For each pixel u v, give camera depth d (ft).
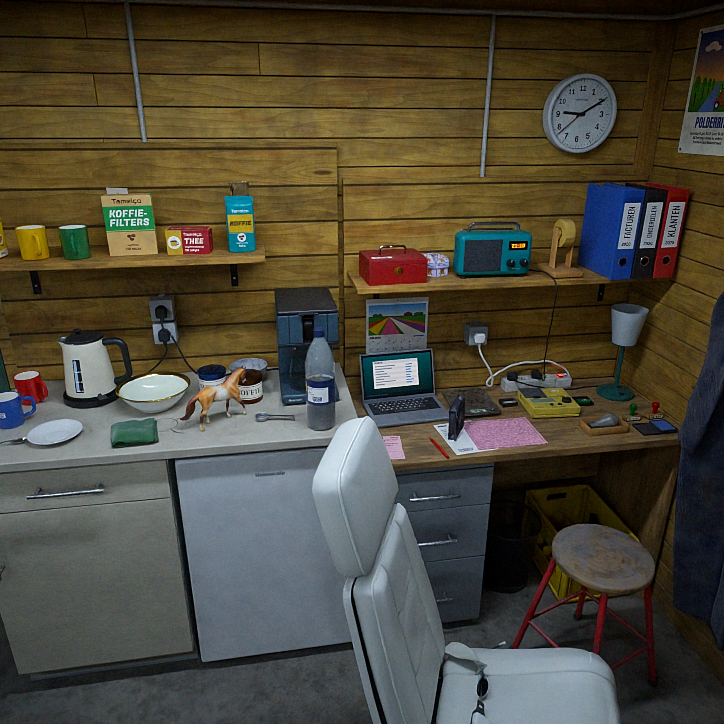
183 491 5.895
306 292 6.712
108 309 6.843
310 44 6.337
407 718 4.499
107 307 6.832
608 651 7.110
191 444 5.716
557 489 8.680
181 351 7.177
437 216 7.095
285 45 6.296
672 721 6.296
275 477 6.015
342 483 4.060
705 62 6.363
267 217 6.763
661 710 6.411
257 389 6.484
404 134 6.841
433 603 5.488
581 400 7.543
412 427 6.993
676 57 6.805
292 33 6.266
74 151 6.182
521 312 7.762
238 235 6.177
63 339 6.412
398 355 7.516
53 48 5.957
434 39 6.522
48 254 5.940
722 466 6.182
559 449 6.568
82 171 6.264
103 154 6.238
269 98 6.461
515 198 7.176
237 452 5.751
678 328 7.053
